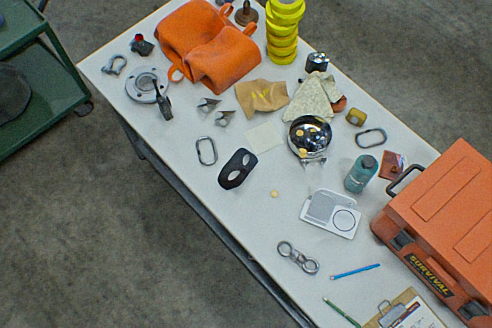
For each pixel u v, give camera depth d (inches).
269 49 68.77
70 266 94.60
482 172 52.46
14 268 94.57
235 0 75.84
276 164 64.01
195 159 64.45
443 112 108.03
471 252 48.67
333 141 65.33
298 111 66.95
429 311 55.81
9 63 104.95
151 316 90.51
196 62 66.28
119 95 68.78
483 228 49.69
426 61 113.82
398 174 62.90
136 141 95.40
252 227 60.45
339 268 58.19
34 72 103.89
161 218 98.48
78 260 95.08
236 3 75.58
